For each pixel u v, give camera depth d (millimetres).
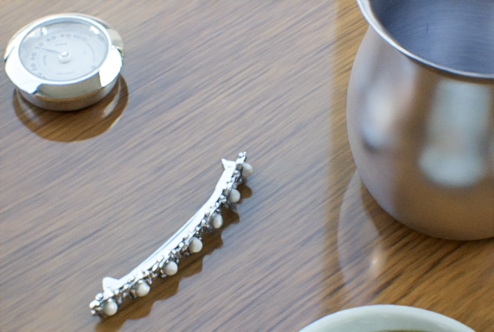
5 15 655
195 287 560
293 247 572
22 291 559
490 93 503
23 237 576
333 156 602
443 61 605
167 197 589
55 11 657
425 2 577
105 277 563
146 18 654
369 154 547
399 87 519
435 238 575
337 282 562
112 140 608
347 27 650
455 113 512
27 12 657
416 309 525
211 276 564
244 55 639
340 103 621
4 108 620
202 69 634
